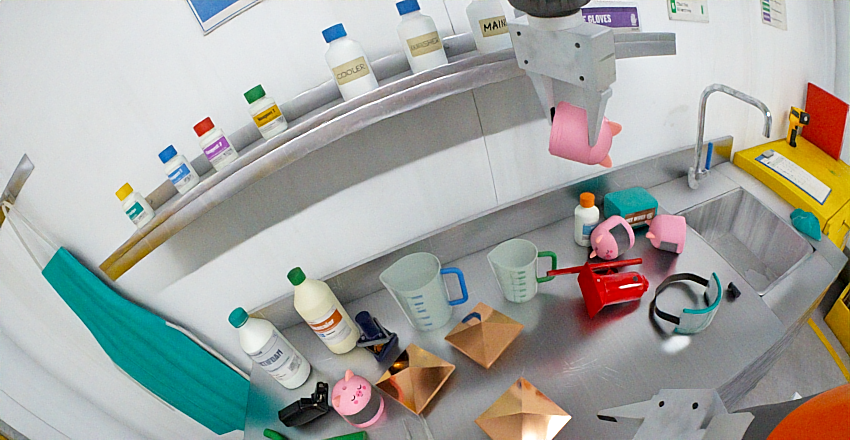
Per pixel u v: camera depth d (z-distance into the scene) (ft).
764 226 1.765
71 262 1.895
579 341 1.835
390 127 1.952
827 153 1.307
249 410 2.473
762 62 1.253
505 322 2.004
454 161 2.186
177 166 1.525
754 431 0.321
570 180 2.393
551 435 1.483
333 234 2.462
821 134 1.278
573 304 2.019
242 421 3.838
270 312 2.806
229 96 1.599
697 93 1.741
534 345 1.949
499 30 1.191
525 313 2.129
